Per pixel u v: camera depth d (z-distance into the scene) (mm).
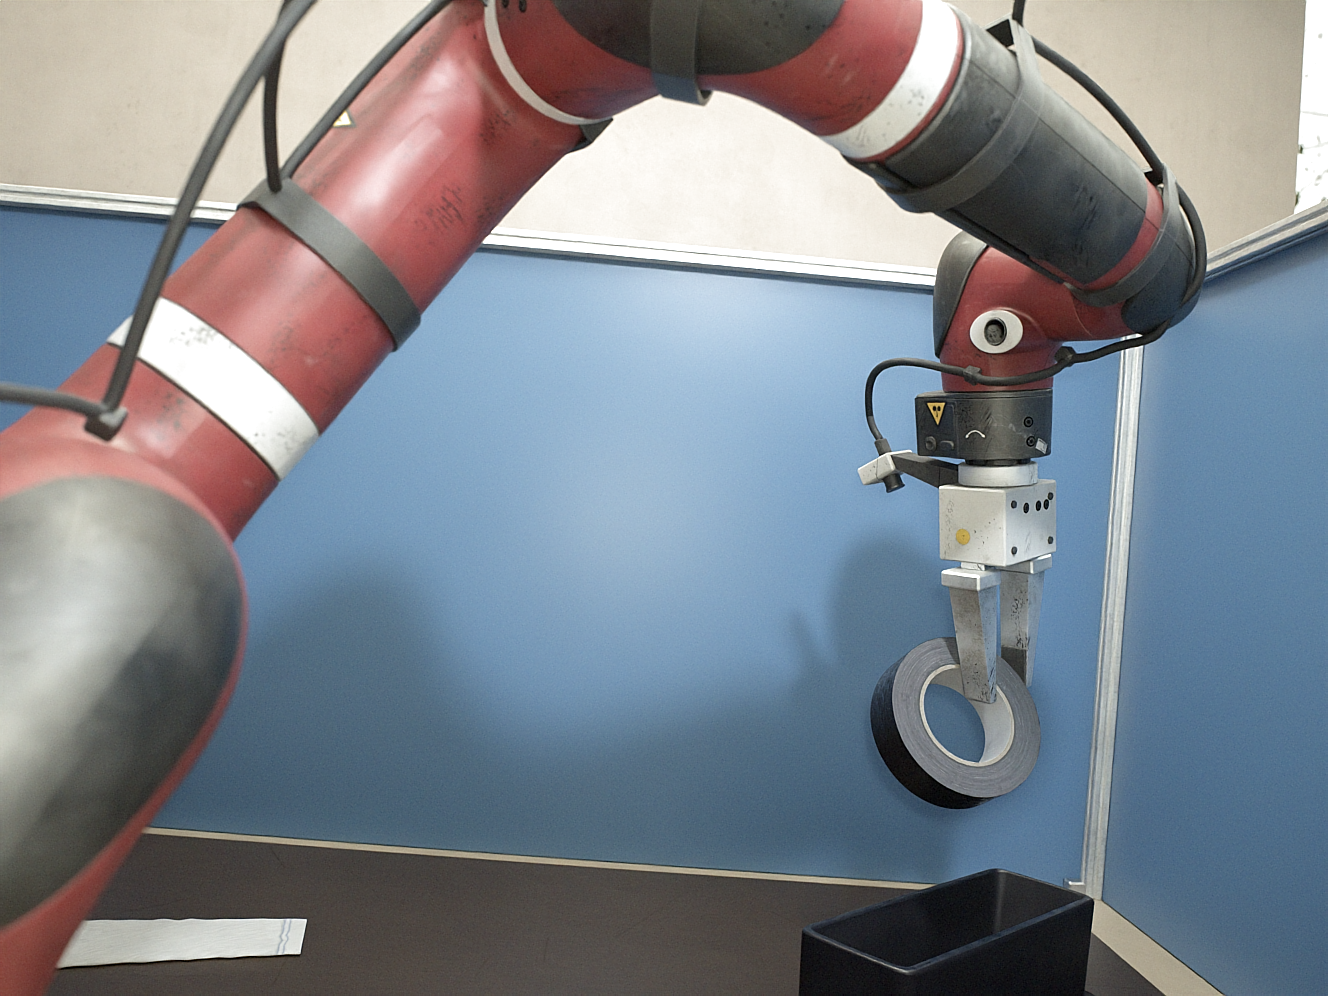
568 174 1327
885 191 604
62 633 292
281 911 1006
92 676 293
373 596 1239
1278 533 972
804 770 1255
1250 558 1013
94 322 1232
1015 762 838
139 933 915
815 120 541
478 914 1043
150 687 308
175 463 488
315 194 537
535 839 1241
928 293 1273
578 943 992
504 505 1247
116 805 304
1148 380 1244
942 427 849
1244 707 1002
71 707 287
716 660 1254
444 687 1240
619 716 1248
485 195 595
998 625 1268
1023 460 832
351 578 1238
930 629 1265
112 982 830
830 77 512
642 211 1332
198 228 1239
